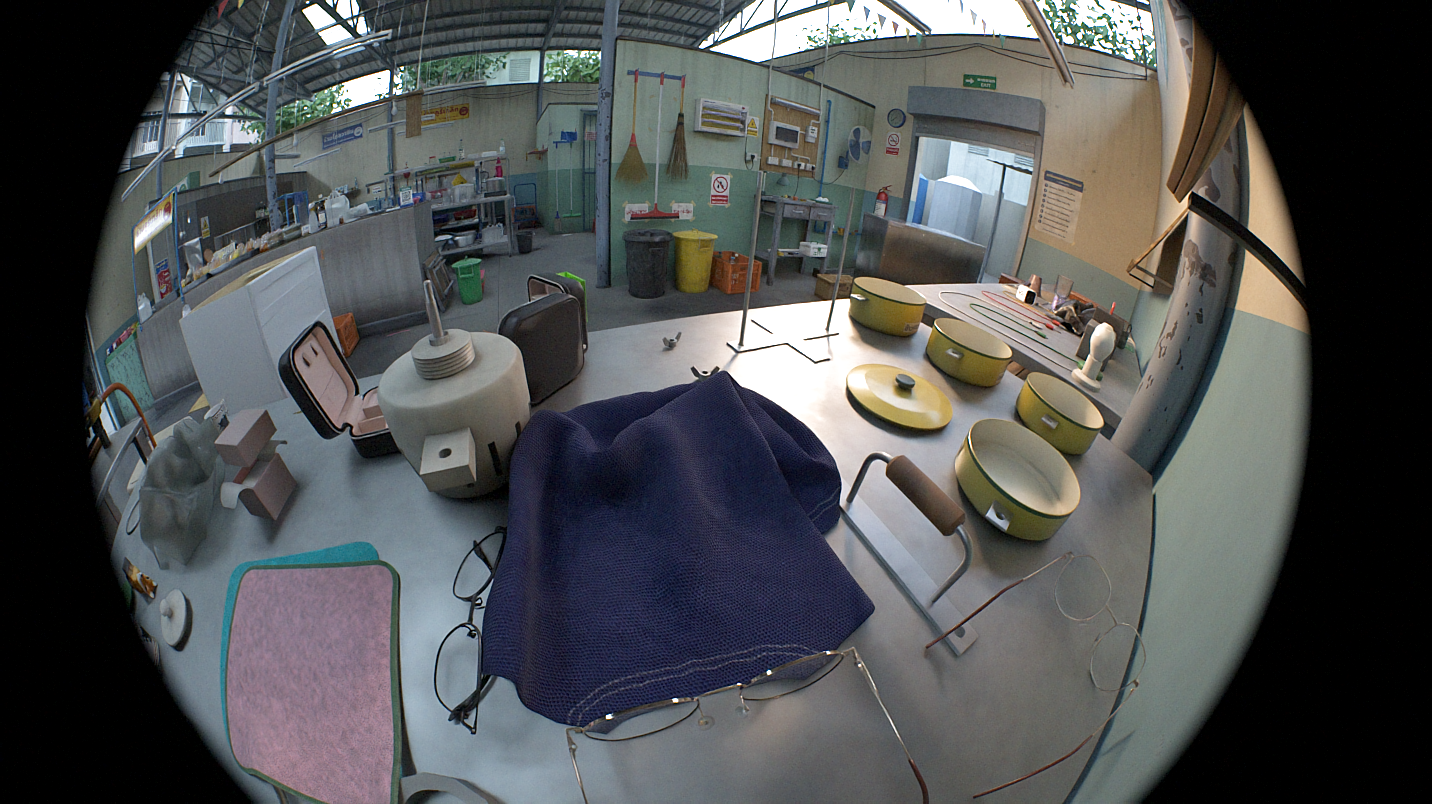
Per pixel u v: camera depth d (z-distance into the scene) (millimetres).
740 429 292
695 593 196
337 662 104
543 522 227
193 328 556
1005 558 211
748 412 304
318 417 214
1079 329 810
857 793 92
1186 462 175
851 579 206
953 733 109
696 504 238
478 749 100
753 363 464
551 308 340
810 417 372
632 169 2697
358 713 84
